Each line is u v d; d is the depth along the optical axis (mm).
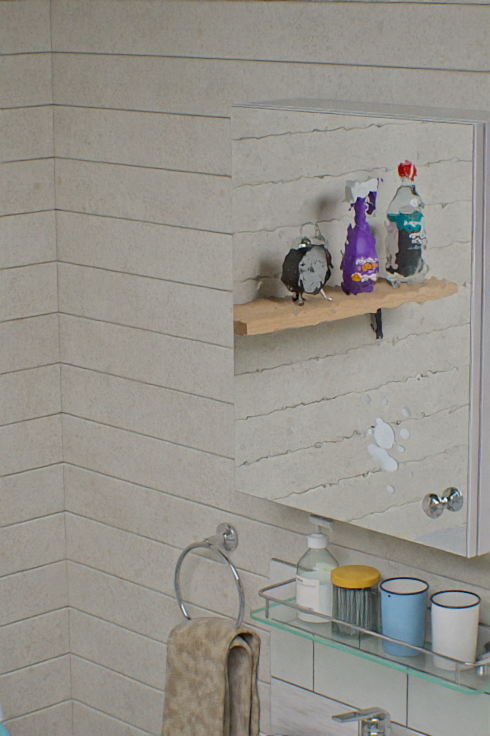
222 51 2887
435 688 2741
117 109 3103
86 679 3409
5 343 3224
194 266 3012
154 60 3007
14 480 3282
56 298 3289
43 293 3267
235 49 2865
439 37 2564
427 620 2732
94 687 3395
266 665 3034
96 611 3353
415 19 2590
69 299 3268
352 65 2696
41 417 3308
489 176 2377
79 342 3266
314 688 2935
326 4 2710
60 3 3162
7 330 3223
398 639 2627
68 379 3306
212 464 3055
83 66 3142
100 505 3295
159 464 3155
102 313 3206
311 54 2748
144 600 3244
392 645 2657
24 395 3270
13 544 3302
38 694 3394
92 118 3145
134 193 3095
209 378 3028
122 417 3210
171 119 2998
